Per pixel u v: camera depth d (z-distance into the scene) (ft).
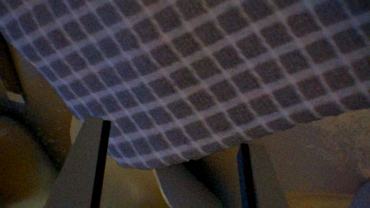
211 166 1.314
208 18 0.793
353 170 1.138
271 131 0.873
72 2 0.871
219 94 0.860
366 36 0.722
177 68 0.856
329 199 1.211
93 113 0.997
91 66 0.930
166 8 0.809
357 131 1.081
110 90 0.943
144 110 0.931
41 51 0.958
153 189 1.412
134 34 0.850
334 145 1.124
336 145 1.122
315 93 0.794
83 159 0.503
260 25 0.773
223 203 1.370
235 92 0.847
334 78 0.770
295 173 1.212
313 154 1.160
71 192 0.471
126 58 0.883
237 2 0.766
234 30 0.788
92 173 0.492
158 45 0.843
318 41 0.753
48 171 1.537
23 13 0.939
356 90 0.769
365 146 1.092
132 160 1.019
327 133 1.115
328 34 0.742
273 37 0.774
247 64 0.815
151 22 0.827
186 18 0.805
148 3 0.814
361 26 0.716
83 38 0.899
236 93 0.847
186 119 0.906
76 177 0.485
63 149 1.533
